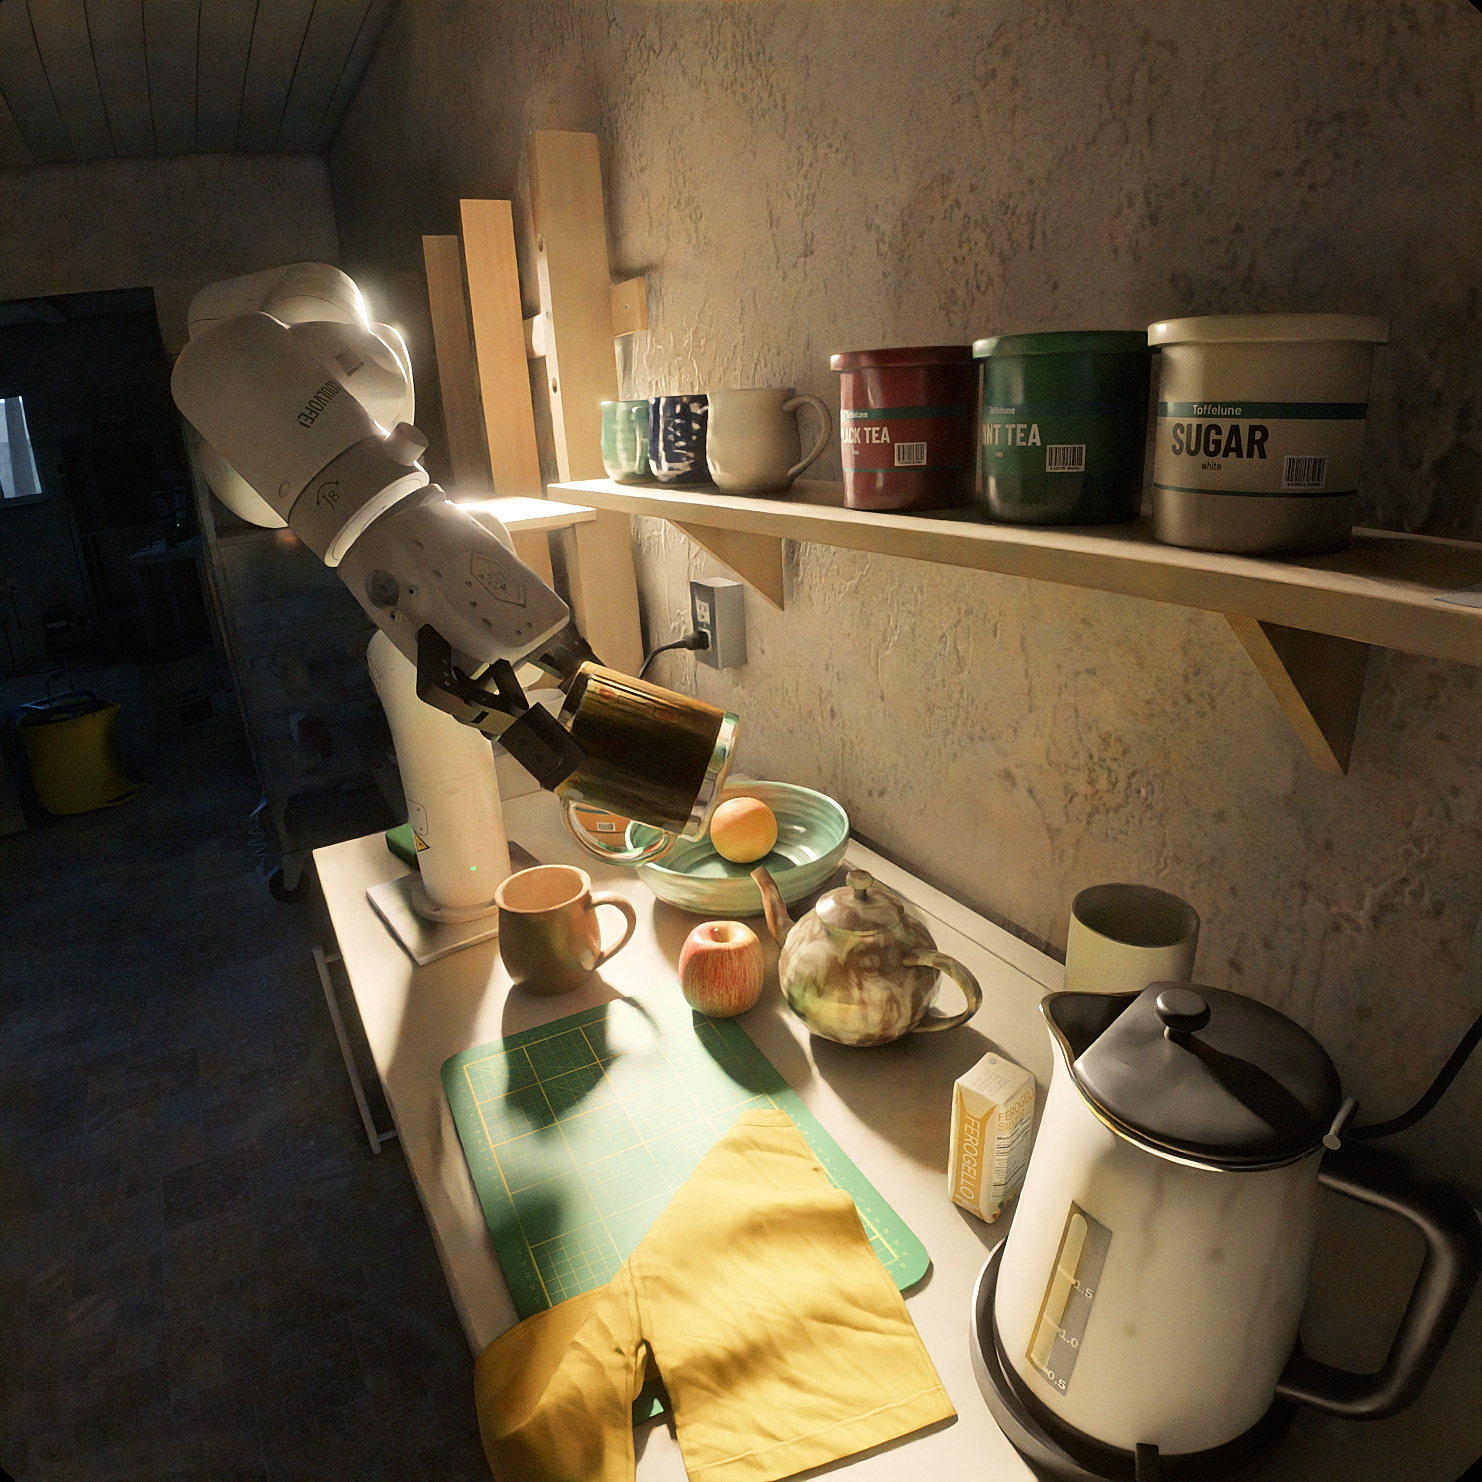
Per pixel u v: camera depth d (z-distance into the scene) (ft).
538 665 1.778
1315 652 1.572
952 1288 1.672
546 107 4.573
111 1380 4.156
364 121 8.341
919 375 2.013
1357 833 1.848
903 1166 1.976
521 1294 1.695
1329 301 1.642
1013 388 1.738
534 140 3.848
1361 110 1.472
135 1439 3.842
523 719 1.497
